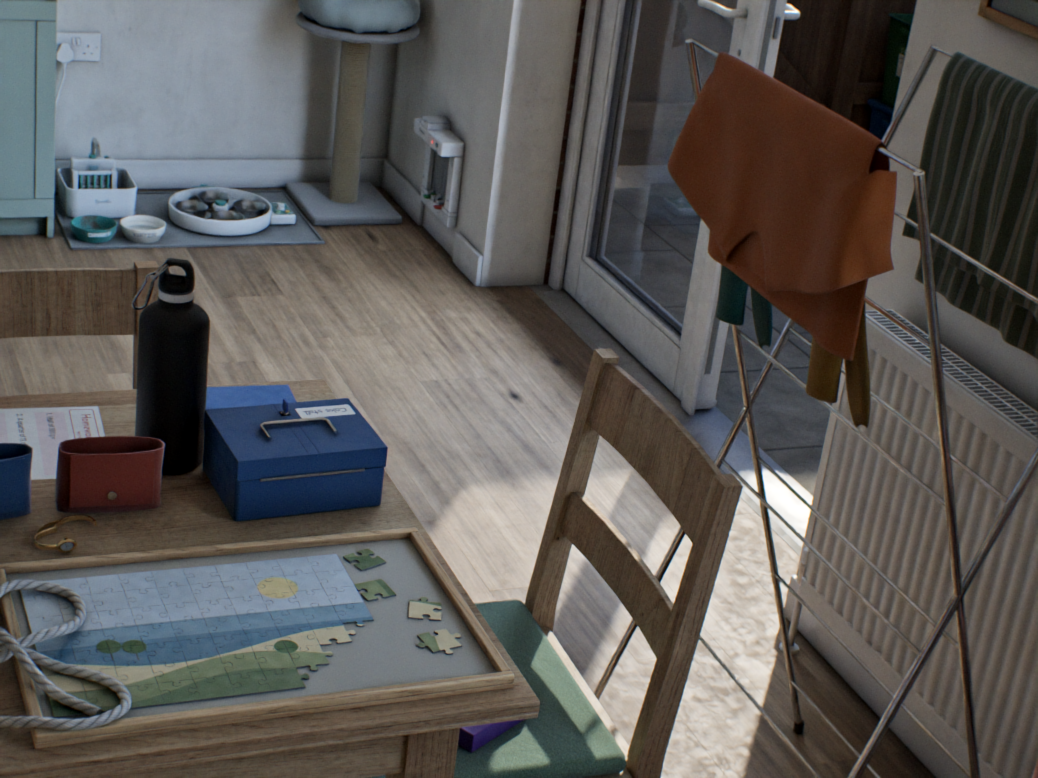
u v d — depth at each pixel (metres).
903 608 3.135
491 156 5.054
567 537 2.623
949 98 2.711
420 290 5.103
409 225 5.599
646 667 3.438
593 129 4.960
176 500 2.284
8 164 4.985
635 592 2.437
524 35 4.904
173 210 5.329
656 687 2.327
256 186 5.752
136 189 5.338
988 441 2.885
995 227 2.620
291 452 2.253
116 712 1.815
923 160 2.774
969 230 2.676
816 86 6.412
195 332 2.272
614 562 2.501
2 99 4.903
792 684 3.225
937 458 3.019
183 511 2.260
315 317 4.831
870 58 6.444
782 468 4.313
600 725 2.412
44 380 4.279
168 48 5.472
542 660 2.542
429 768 2.016
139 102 5.509
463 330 4.870
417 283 5.151
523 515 3.942
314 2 5.289
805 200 2.306
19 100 4.922
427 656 2.010
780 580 3.085
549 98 5.014
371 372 4.545
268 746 1.856
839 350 2.324
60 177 5.342
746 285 2.645
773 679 3.452
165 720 1.831
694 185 2.563
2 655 1.879
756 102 2.413
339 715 1.900
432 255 5.377
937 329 2.213
